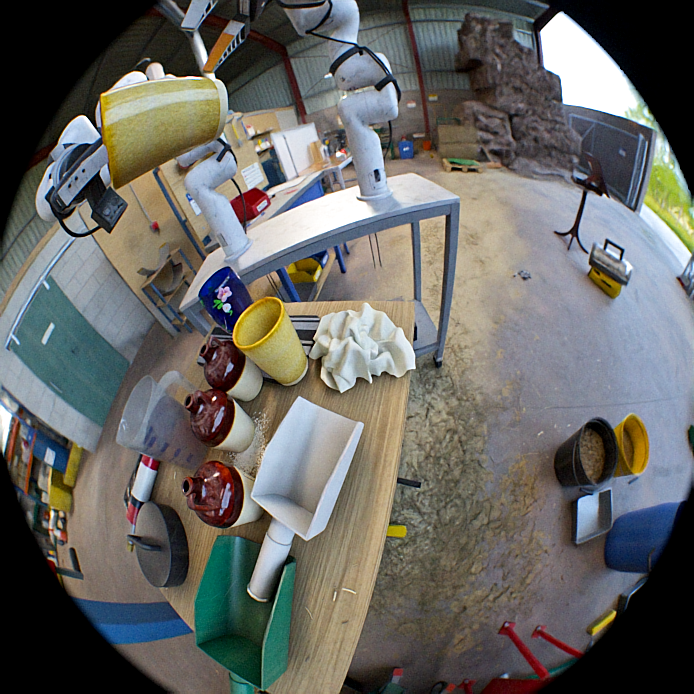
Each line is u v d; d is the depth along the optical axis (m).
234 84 4.560
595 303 1.024
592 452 0.488
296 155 2.366
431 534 0.712
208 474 0.172
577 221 1.262
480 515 0.691
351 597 0.145
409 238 2.017
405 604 0.538
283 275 1.061
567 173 2.643
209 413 0.220
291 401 0.311
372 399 0.283
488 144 3.289
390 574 0.644
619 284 0.838
